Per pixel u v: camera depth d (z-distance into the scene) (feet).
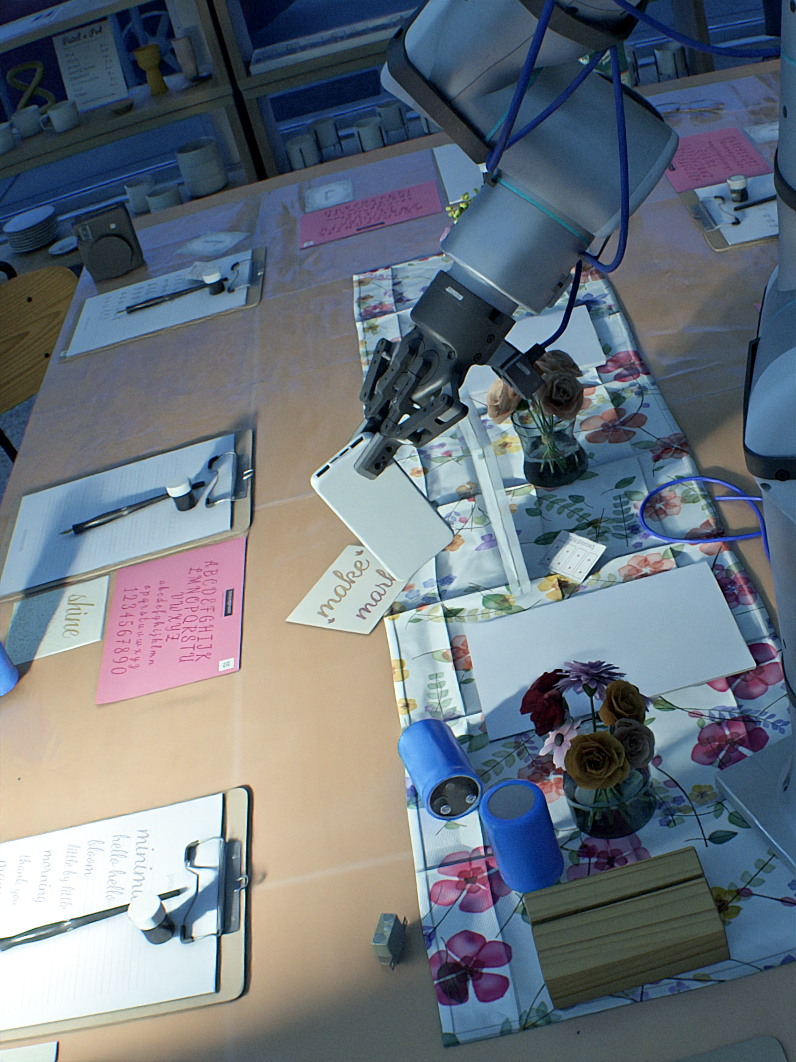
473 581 4.685
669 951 3.228
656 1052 3.140
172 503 5.430
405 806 3.916
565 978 3.204
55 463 5.955
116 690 4.558
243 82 13.399
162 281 7.361
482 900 3.591
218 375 6.307
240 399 6.067
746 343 5.642
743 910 3.420
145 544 5.227
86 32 13.526
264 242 7.549
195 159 14.325
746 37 15.846
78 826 4.041
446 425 3.578
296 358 6.281
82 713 4.504
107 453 5.923
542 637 4.368
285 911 3.674
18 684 4.699
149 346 6.740
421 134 14.811
